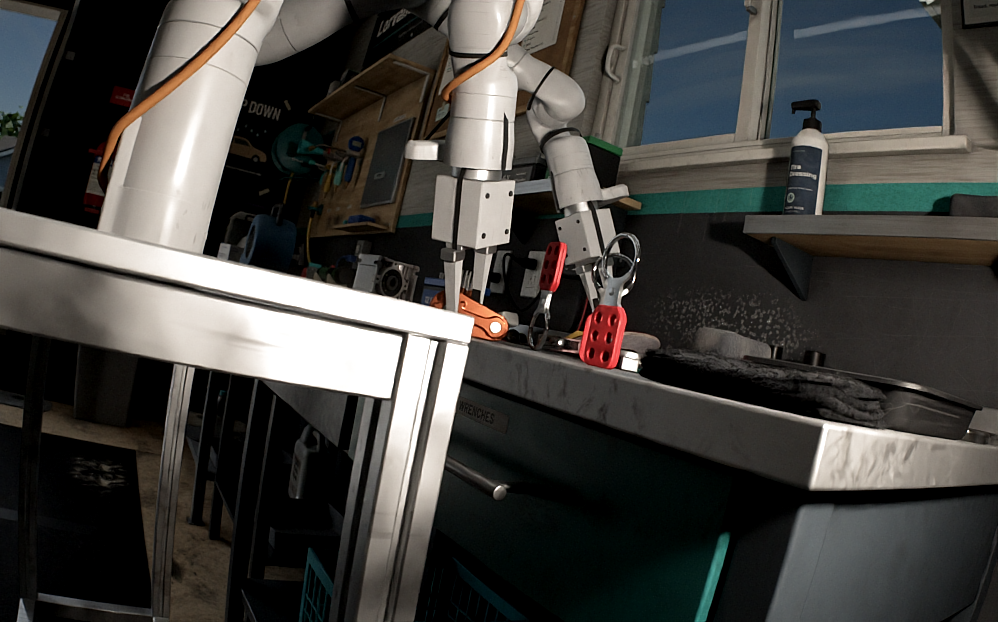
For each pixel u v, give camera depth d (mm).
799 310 1029
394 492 368
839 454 322
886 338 888
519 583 521
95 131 3099
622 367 734
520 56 1003
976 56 796
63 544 1597
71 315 266
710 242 1218
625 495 447
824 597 384
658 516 419
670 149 1407
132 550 1756
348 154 2902
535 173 1576
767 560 352
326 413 964
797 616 359
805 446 318
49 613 1066
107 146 423
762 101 1255
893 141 897
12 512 1637
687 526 397
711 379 409
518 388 536
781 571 343
